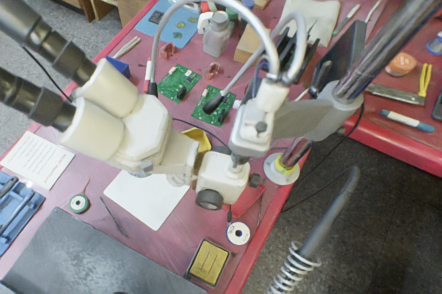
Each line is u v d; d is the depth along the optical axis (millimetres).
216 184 411
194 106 690
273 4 828
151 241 564
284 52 694
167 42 771
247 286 1275
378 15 803
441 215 1393
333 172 1488
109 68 343
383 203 1419
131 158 351
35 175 620
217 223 577
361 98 386
